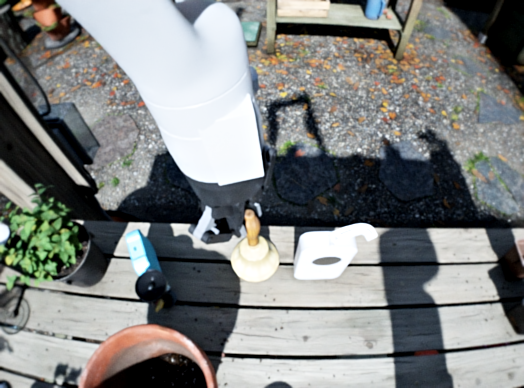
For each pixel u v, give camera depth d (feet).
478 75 7.084
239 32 0.461
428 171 5.215
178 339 0.987
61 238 1.055
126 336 0.993
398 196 4.926
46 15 7.545
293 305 1.478
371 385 1.255
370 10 6.730
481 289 1.478
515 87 6.906
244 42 0.486
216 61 0.433
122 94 6.638
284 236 1.688
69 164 1.770
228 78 0.475
